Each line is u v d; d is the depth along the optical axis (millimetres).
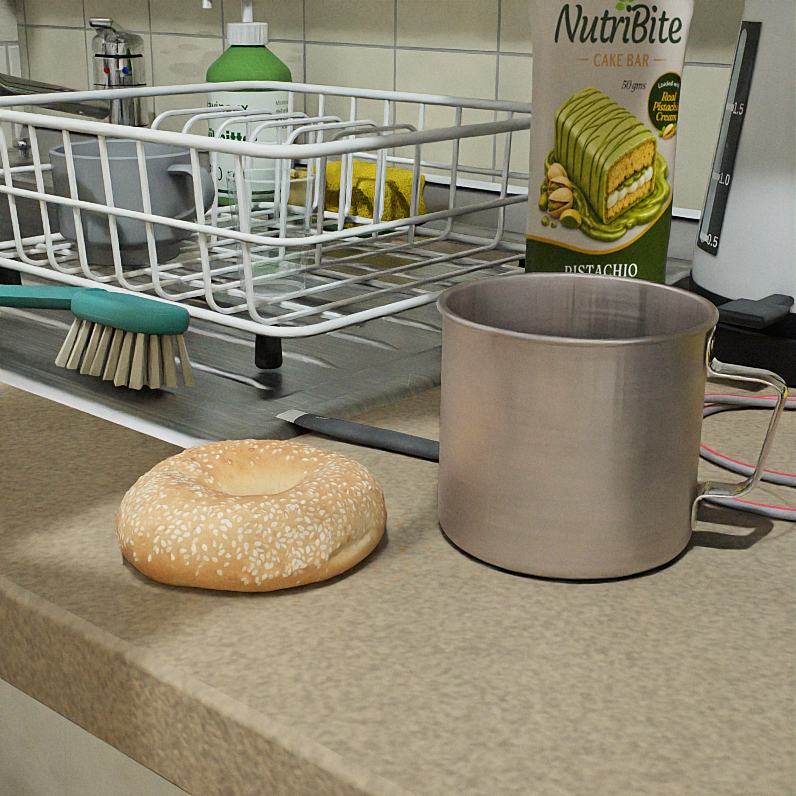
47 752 435
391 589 389
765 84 590
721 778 299
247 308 638
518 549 393
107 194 645
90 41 1240
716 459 490
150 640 357
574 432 377
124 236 697
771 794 294
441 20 961
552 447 379
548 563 391
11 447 501
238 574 376
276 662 347
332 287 683
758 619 374
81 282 680
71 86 1277
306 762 310
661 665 348
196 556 375
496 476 391
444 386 408
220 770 335
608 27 548
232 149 571
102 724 369
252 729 322
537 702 329
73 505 447
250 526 377
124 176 686
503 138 948
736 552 418
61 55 1276
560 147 560
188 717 339
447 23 958
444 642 358
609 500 384
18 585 389
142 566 384
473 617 373
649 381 375
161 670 345
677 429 388
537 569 393
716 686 338
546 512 386
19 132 1343
